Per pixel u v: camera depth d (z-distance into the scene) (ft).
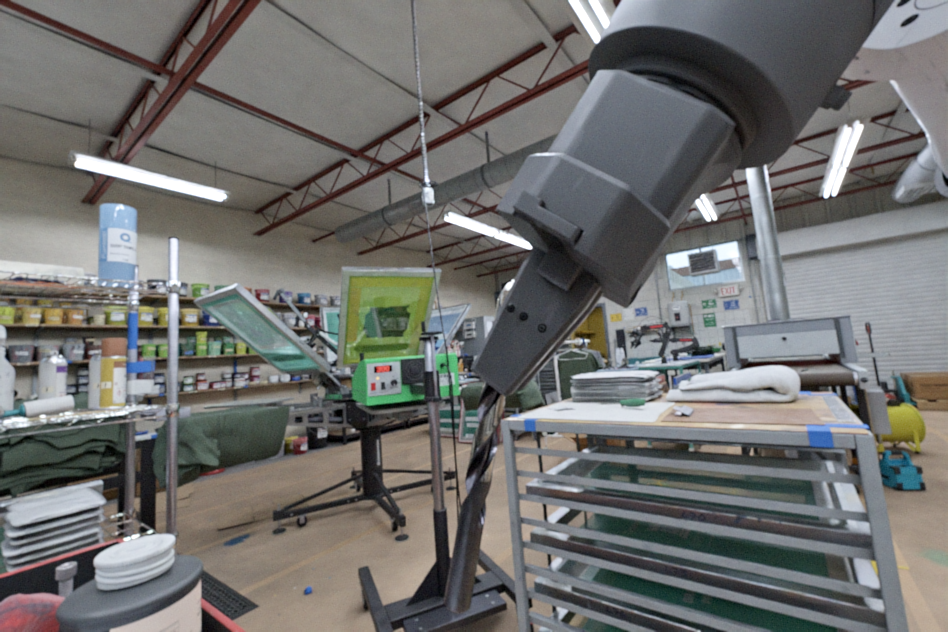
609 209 0.390
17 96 10.366
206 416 7.831
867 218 20.488
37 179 13.586
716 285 25.212
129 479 5.043
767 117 0.471
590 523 4.435
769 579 2.972
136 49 9.386
